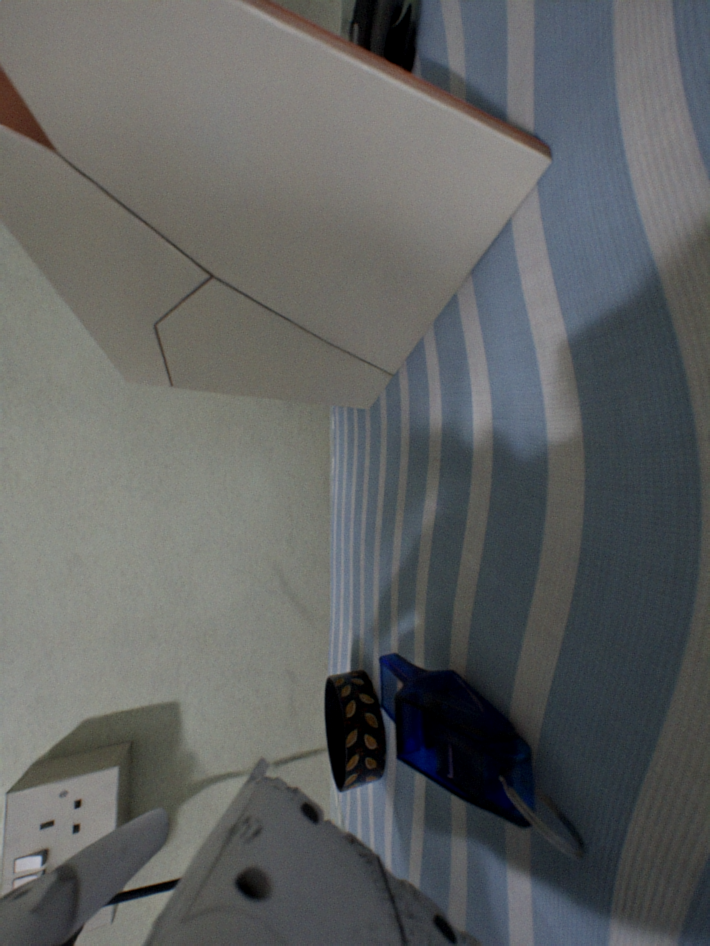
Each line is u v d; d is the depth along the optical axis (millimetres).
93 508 331
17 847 269
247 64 62
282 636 387
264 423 397
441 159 79
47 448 321
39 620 310
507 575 94
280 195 85
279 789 81
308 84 65
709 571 52
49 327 328
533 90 87
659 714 58
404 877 156
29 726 302
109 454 339
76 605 320
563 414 77
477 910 105
